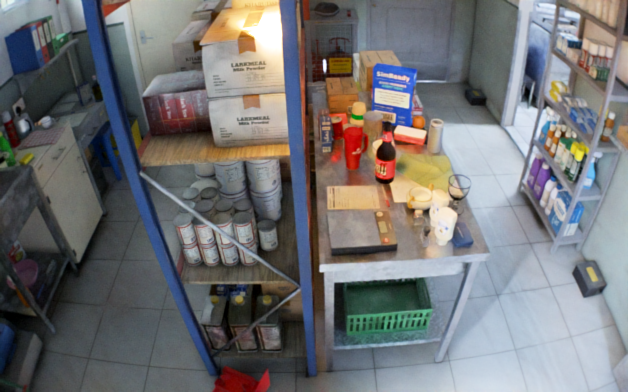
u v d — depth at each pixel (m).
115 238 2.841
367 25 4.305
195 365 2.045
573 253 2.487
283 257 1.680
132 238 2.838
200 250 1.653
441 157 1.934
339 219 1.583
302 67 1.780
